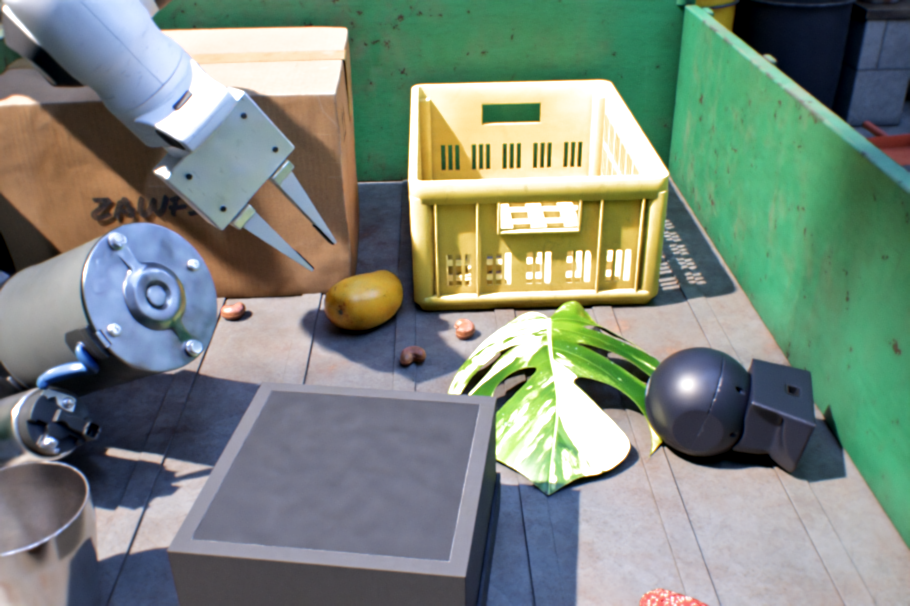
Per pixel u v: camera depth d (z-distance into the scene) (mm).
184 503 830
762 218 1076
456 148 1477
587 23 1389
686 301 1141
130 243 787
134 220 1098
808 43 3125
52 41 764
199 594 627
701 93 1305
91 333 747
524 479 847
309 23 1373
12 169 1059
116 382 819
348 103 1196
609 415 937
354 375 1007
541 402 890
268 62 1159
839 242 873
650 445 889
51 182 1069
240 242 1123
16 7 748
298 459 691
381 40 1389
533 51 1406
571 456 849
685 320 1101
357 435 716
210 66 1145
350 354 1044
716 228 1253
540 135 1422
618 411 942
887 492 795
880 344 799
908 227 746
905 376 758
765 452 848
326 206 1111
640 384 935
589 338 979
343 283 1065
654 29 1397
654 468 859
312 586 609
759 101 1075
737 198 1163
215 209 913
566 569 754
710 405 824
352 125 1280
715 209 1255
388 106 1439
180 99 812
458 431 719
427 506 644
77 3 749
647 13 1385
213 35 1289
